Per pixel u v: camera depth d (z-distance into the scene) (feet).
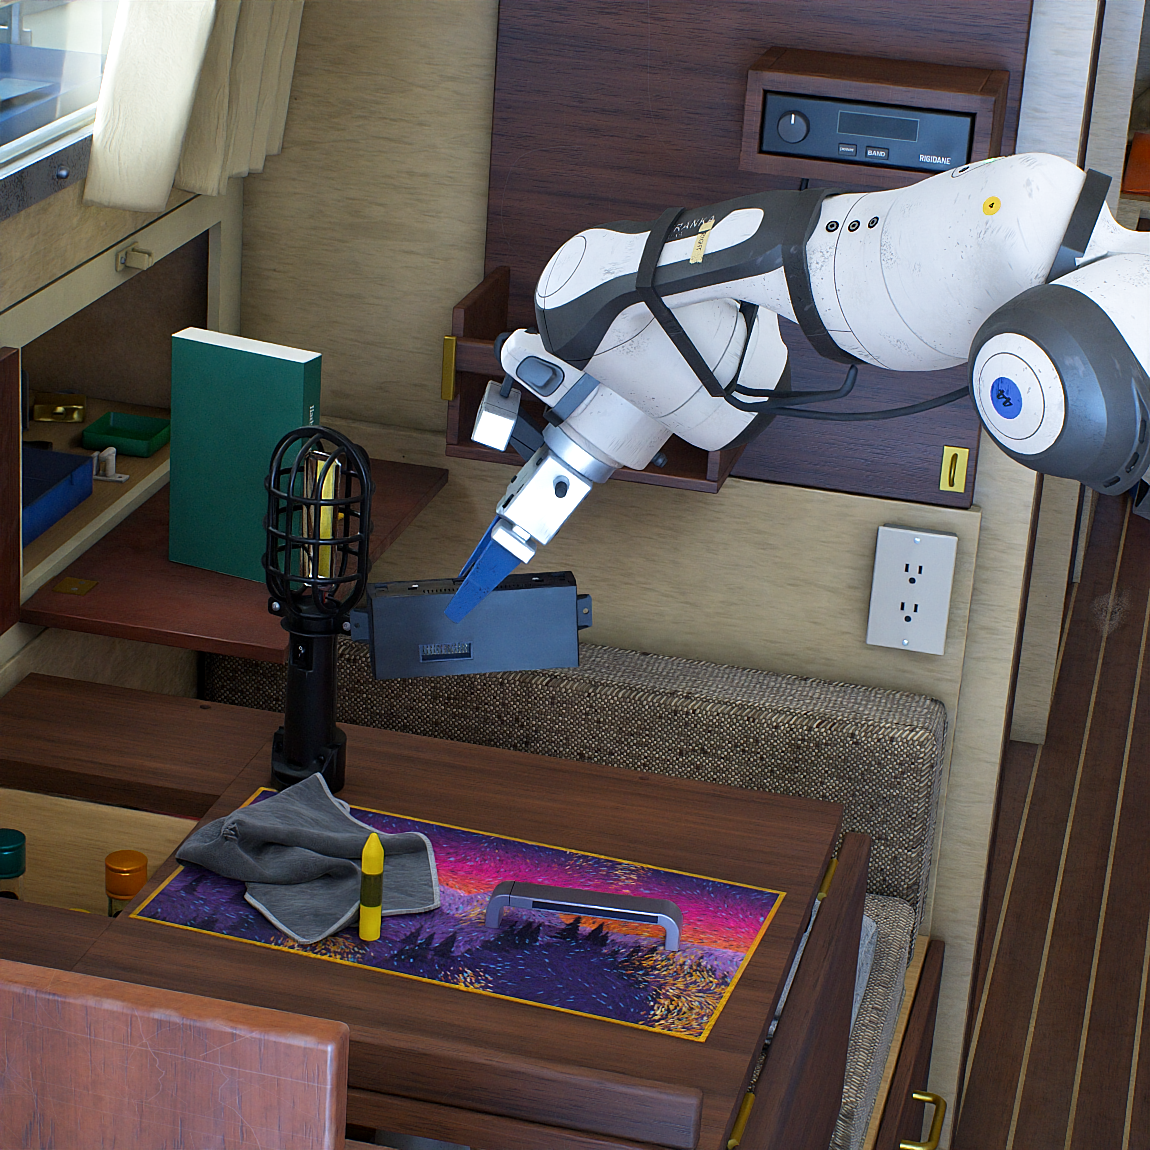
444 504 9.158
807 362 8.705
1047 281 5.215
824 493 8.835
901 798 8.756
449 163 8.844
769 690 8.900
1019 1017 11.130
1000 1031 11.019
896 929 8.628
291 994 6.250
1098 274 5.064
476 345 8.320
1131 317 4.981
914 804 8.754
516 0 8.540
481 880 6.808
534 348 6.454
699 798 7.317
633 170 8.631
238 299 9.141
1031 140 8.387
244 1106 3.680
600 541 9.071
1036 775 13.270
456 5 8.667
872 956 8.415
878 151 8.016
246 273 9.134
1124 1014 11.205
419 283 9.003
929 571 8.762
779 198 5.654
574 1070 5.775
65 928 6.462
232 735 7.494
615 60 8.529
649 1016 6.255
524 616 6.661
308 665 7.080
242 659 9.146
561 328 6.031
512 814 7.160
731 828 7.166
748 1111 6.045
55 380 9.377
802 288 5.573
